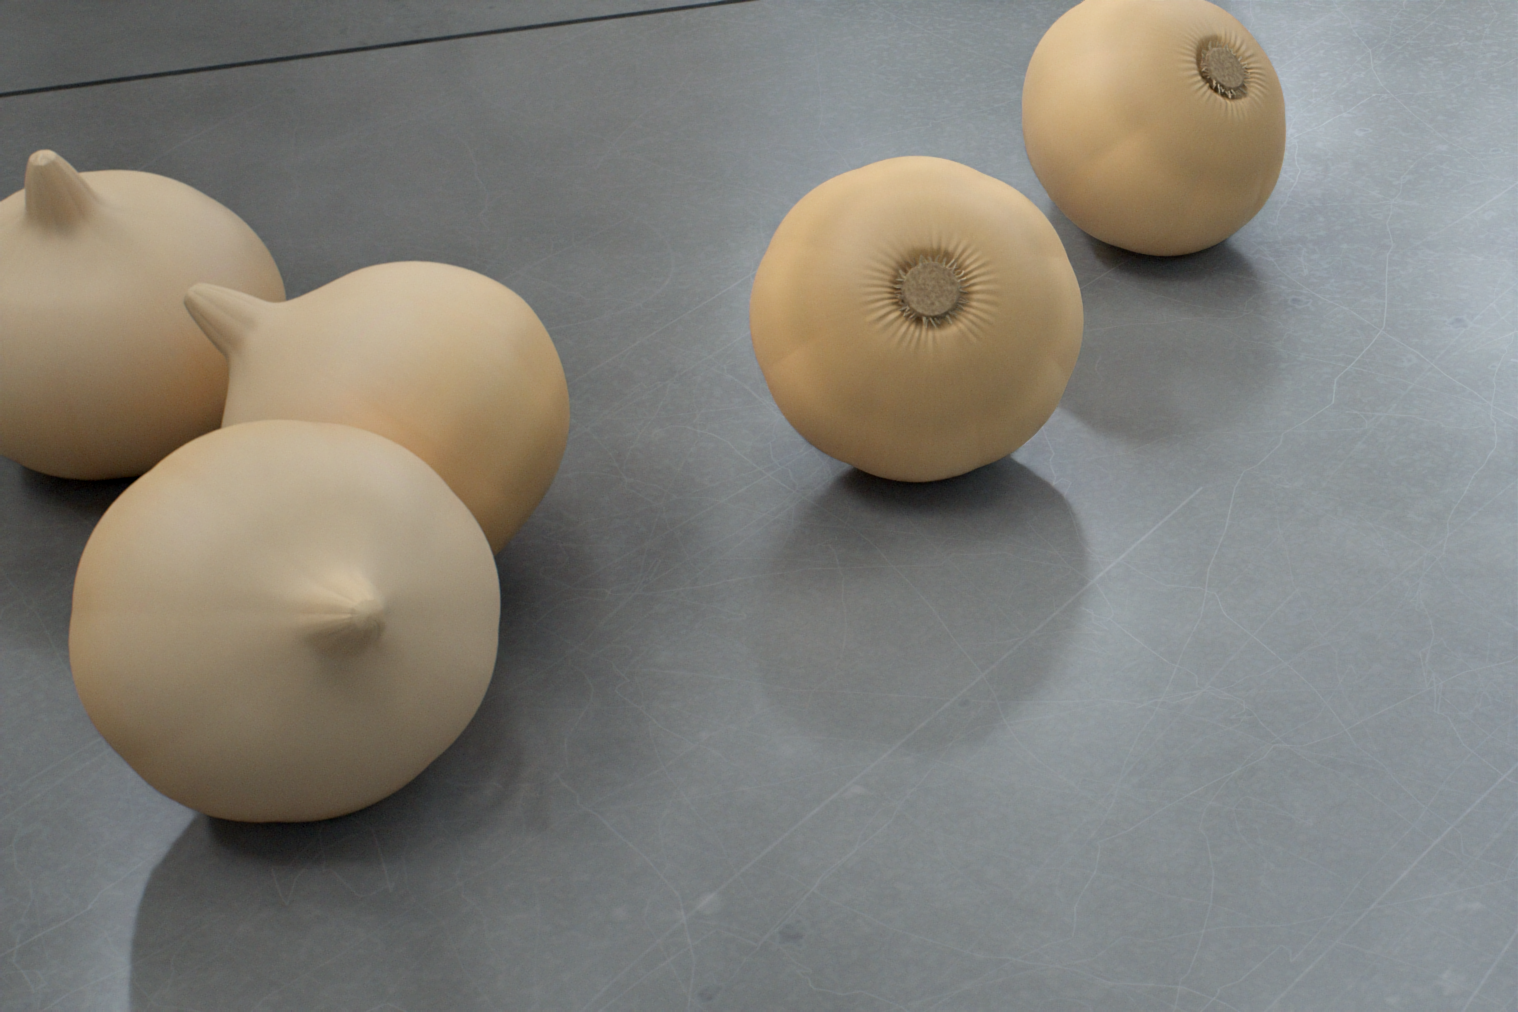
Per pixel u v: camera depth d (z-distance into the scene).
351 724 0.466
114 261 0.565
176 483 0.467
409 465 0.487
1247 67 0.696
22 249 0.563
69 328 0.558
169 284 0.568
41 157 0.558
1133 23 0.684
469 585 0.484
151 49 0.815
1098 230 0.694
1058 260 0.598
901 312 0.572
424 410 0.519
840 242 0.574
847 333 0.570
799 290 0.575
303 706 0.460
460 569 0.483
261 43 0.823
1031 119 0.690
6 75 0.793
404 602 0.469
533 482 0.541
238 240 0.589
